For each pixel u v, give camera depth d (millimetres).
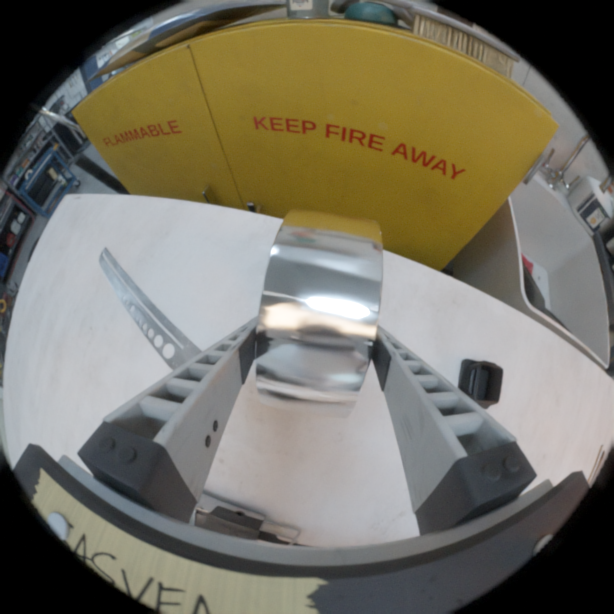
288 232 110
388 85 191
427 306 232
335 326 98
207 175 495
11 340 235
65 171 2053
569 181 321
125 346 229
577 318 415
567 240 443
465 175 272
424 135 245
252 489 186
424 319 229
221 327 232
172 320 236
